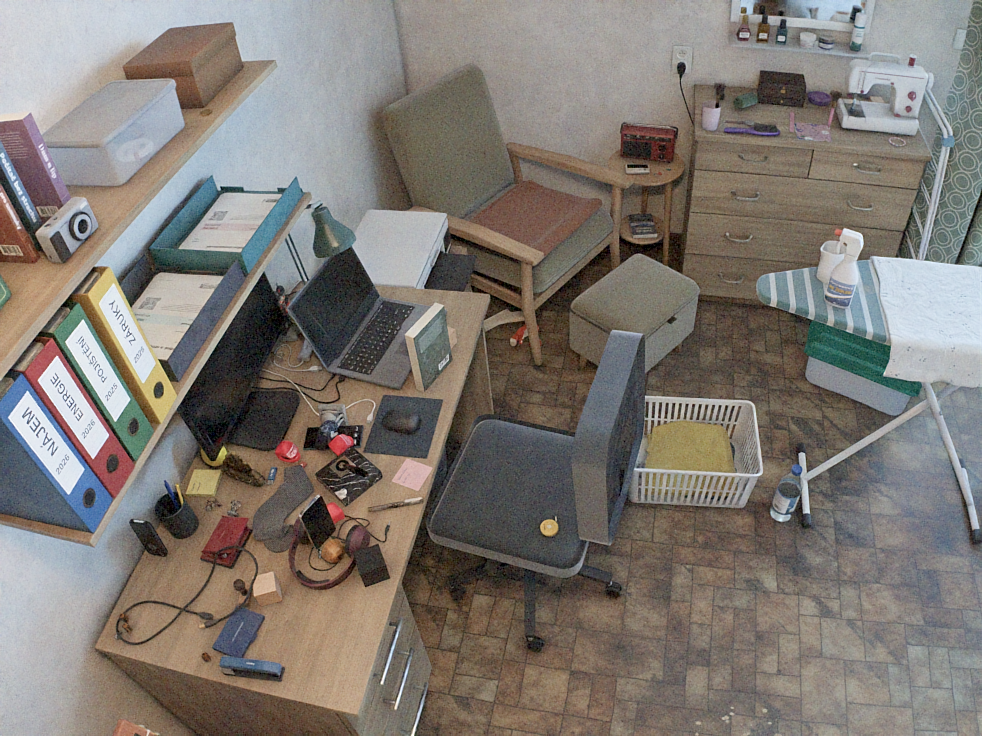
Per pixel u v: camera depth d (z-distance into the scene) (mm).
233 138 1982
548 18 2943
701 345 3116
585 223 3021
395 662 1799
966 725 1931
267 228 1697
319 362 2146
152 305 1582
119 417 1226
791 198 2805
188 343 1434
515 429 2227
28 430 1017
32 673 1387
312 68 2386
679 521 2533
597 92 3140
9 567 1323
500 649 2263
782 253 2997
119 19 1462
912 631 2163
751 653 2180
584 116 3236
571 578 2417
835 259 1919
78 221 1111
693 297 2839
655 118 3170
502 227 3030
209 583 1662
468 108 3026
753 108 2819
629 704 2108
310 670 1503
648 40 2922
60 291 1057
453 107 2969
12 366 1024
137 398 1294
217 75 1488
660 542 2482
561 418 2897
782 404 2857
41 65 1272
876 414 2781
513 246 2725
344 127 2697
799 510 2518
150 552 1710
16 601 1343
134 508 1716
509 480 2092
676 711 2080
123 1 1463
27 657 1373
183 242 1747
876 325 1859
